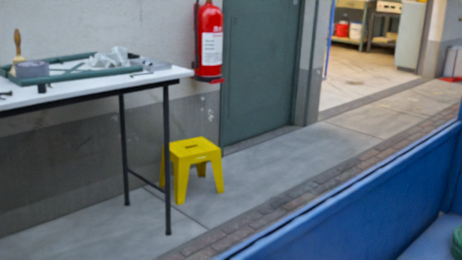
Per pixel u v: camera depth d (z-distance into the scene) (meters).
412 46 5.194
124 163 2.013
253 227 1.954
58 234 1.846
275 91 3.046
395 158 0.800
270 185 2.344
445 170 1.050
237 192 2.257
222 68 2.457
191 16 2.213
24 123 1.746
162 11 2.079
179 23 2.170
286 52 3.020
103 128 2.021
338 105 3.840
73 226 1.910
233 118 2.808
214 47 2.158
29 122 1.761
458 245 0.920
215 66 2.196
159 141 2.285
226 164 2.580
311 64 3.087
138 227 1.922
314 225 0.613
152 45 2.090
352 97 4.109
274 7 2.800
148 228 1.918
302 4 2.970
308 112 3.253
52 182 1.908
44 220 1.927
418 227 1.014
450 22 4.934
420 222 1.015
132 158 2.189
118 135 2.091
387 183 0.788
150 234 1.875
